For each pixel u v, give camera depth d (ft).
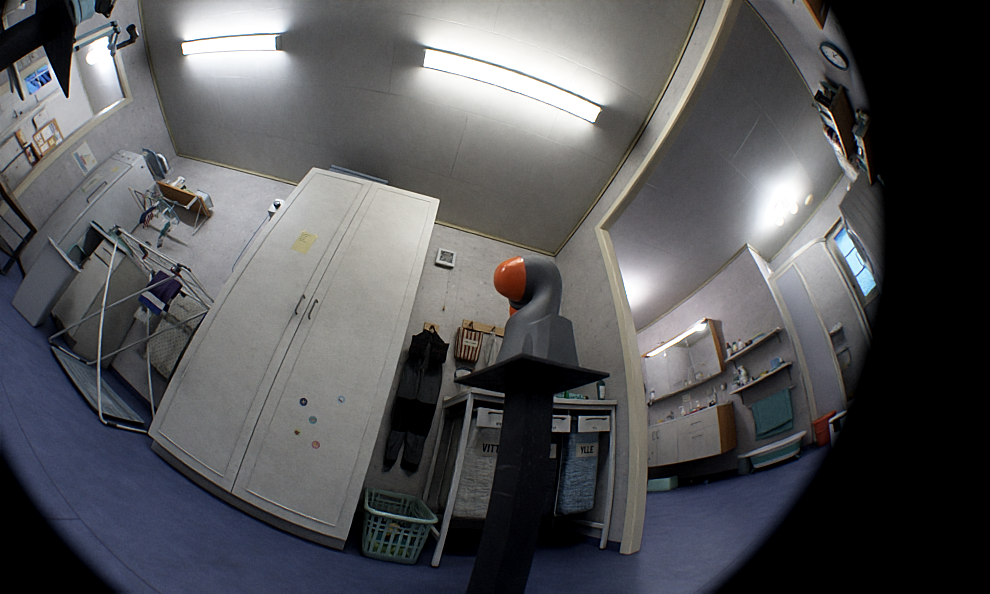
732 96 3.152
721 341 5.634
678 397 6.661
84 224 4.058
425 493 3.574
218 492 1.985
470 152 6.698
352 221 5.491
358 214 5.647
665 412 6.947
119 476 0.909
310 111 6.748
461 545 2.600
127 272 4.197
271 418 2.836
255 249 4.627
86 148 4.419
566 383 2.034
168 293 3.977
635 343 3.946
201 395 2.734
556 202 7.084
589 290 5.939
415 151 7.046
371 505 3.273
